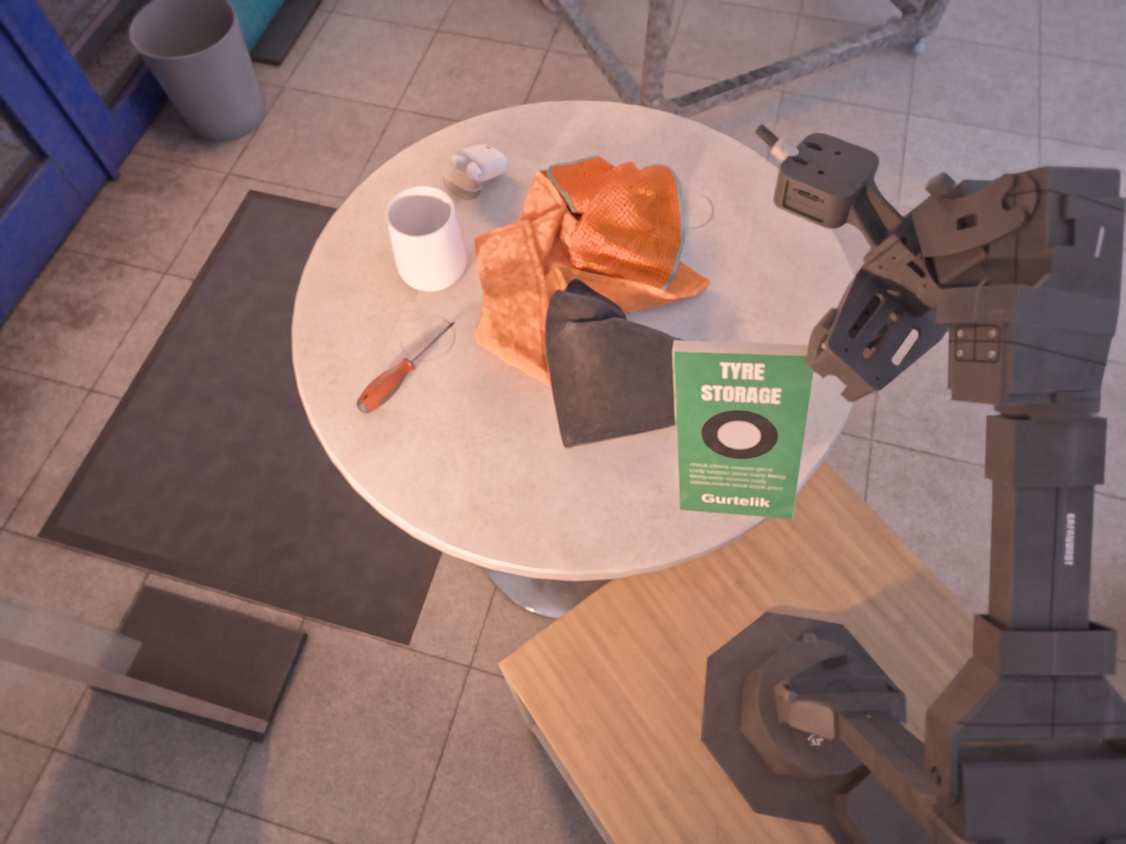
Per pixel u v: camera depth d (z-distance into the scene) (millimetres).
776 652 780
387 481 803
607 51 2031
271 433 1655
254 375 1722
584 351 837
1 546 1554
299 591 1497
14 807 1338
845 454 1617
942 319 395
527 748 1368
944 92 2102
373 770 1355
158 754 1373
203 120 1989
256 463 1623
